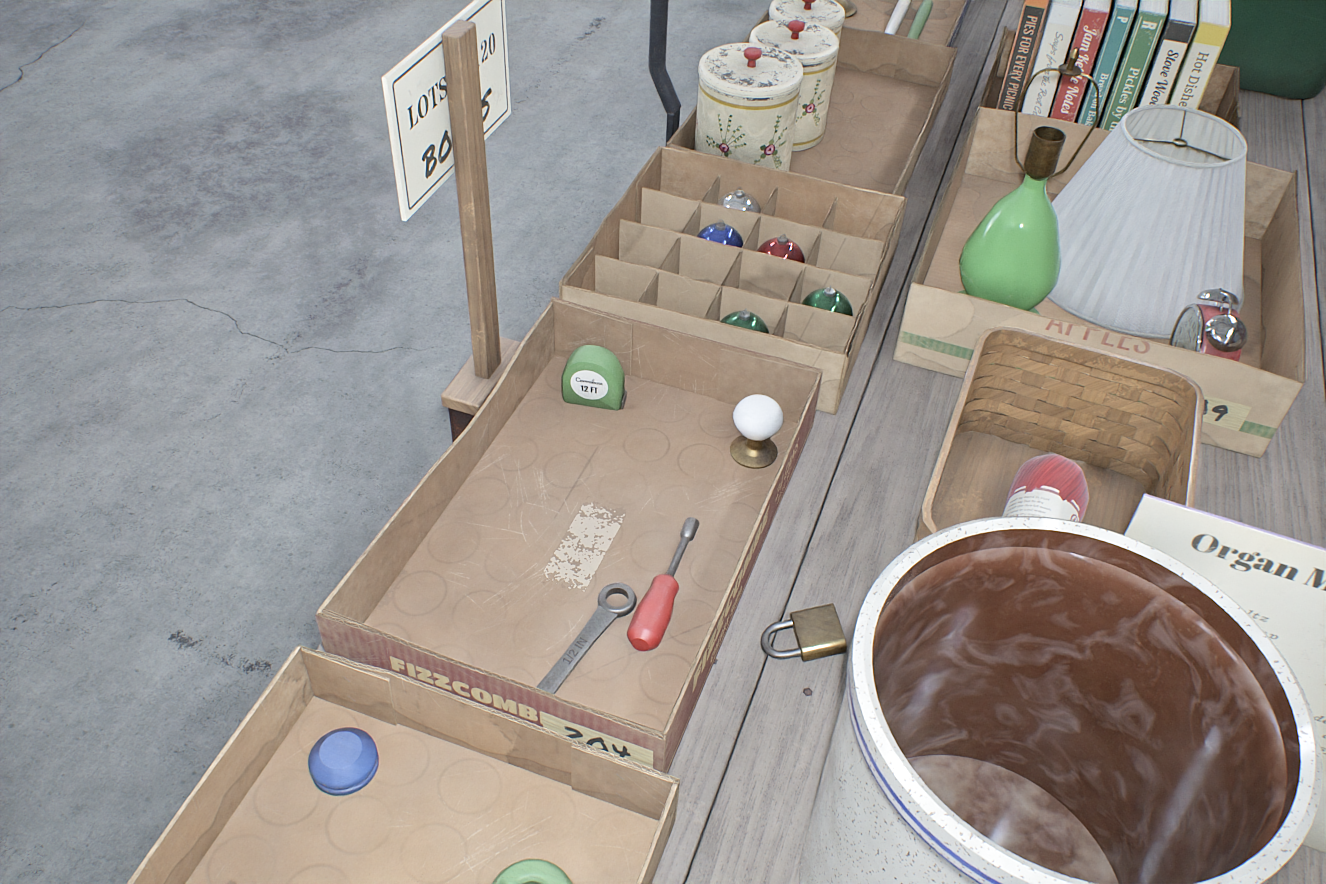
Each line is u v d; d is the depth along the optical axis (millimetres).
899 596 748
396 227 2908
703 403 1281
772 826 924
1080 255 1399
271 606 2042
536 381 1297
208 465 2284
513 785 937
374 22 3747
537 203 3012
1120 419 1184
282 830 902
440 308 2676
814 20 1716
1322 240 1576
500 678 925
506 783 938
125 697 1897
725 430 1250
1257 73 1861
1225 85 1772
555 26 3778
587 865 890
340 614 997
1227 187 1324
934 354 1324
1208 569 788
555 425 1246
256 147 3159
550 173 3121
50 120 3221
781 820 928
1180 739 785
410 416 2409
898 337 1329
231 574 2090
